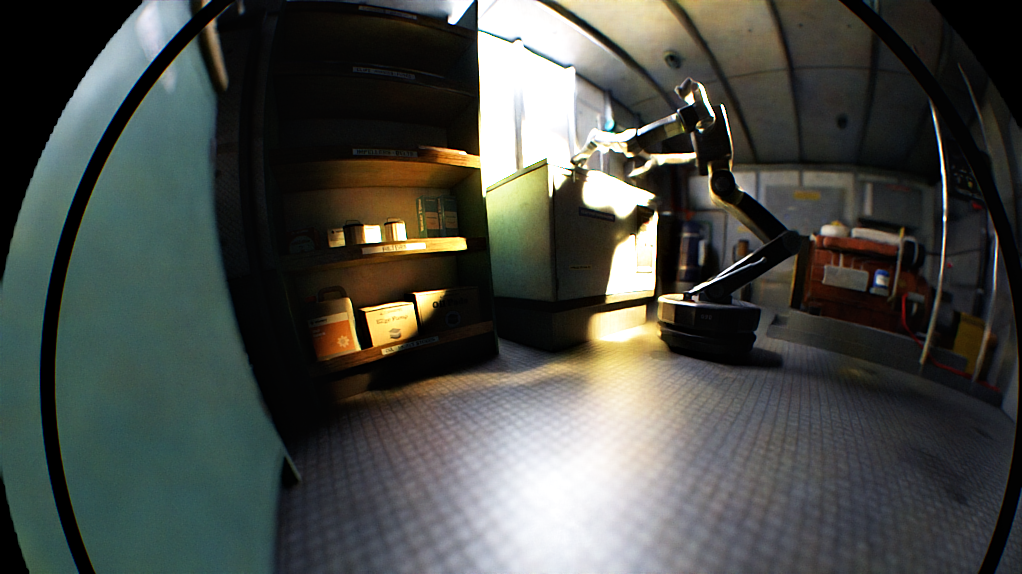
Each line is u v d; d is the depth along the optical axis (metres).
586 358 1.209
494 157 1.361
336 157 0.643
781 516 0.368
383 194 1.028
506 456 0.606
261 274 0.813
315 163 0.628
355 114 0.784
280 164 0.542
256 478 0.302
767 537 0.339
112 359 0.075
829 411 0.642
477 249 1.097
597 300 1.362
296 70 0.423
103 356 0.065
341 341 0.901
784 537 0.329
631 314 1.696
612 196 1.228
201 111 0.152
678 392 0.851
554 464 0.573
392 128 0.933
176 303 0.177
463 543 0.397
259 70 0.466
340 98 0.648
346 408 0.852
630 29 0.956
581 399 0.847
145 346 0.119
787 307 2.617
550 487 0.510
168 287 0.160
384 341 0.995
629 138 0.915
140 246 0.103
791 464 0.478
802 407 0.686
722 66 1.099
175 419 0.152
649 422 0.700
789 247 0.828
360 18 0.455
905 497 0.290
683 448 0.586
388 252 0.869
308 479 0.517
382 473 0.552
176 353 0.172
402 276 1.212
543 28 0.996
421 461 0.593
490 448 0.636
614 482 0.510
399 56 0.739
